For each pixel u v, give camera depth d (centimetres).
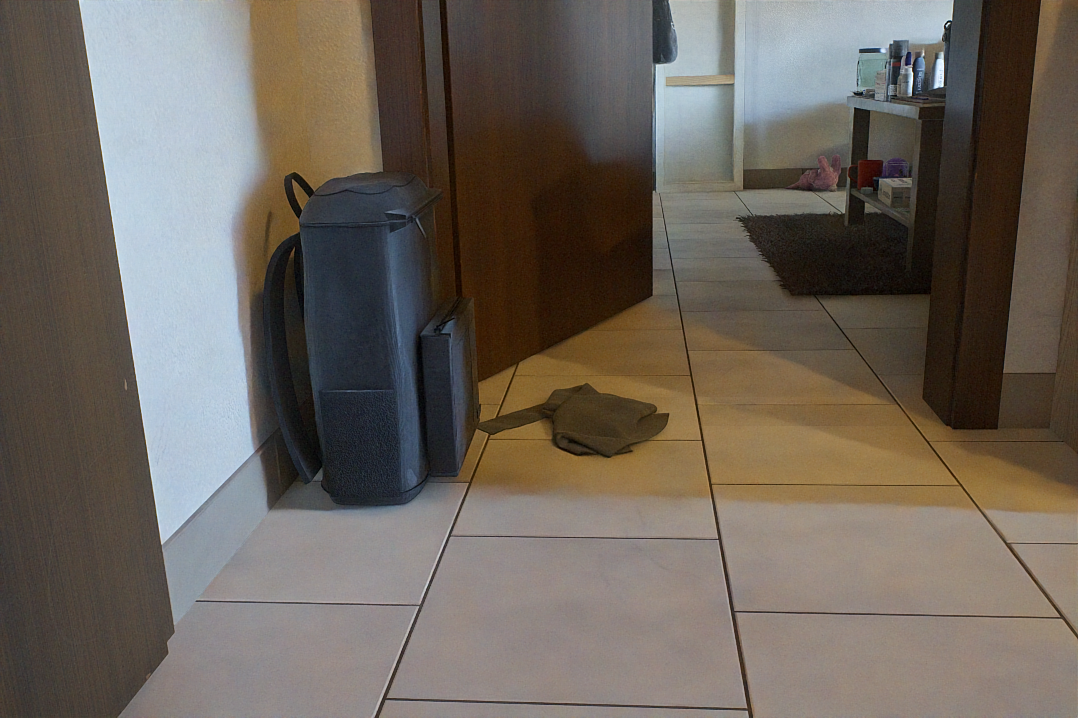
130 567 94.4
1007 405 156.9
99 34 95.6
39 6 80.4
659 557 120.2
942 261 161.0
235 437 127.4
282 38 145.0
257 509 132.2
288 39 147.5
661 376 190.0
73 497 84.9
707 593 111.7
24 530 78.1
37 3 80.2
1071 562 115.9
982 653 98.8
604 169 222.1
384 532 129.1
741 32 442.8
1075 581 111.7
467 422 140.9
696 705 92.4
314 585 116.3
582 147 212.1
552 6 195.0
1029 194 148.5
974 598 108.9
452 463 134.3
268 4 139.5
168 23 109.7
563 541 125.1
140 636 96.2
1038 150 146.7
